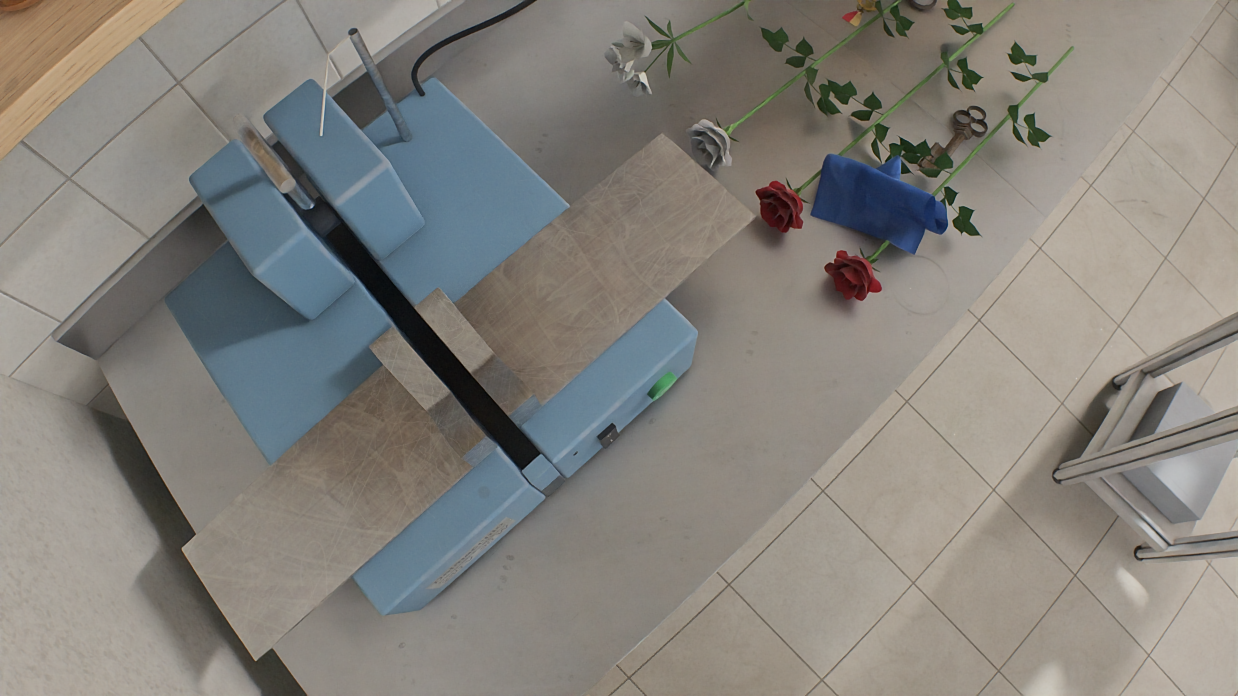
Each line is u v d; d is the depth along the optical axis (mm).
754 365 780
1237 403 1632
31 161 570
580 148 867
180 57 627
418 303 678
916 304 795
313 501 619
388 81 861
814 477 1626
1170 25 925
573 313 666
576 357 653
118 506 765
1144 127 1899
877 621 1522
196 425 775
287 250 572
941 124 869
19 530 562
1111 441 1474
